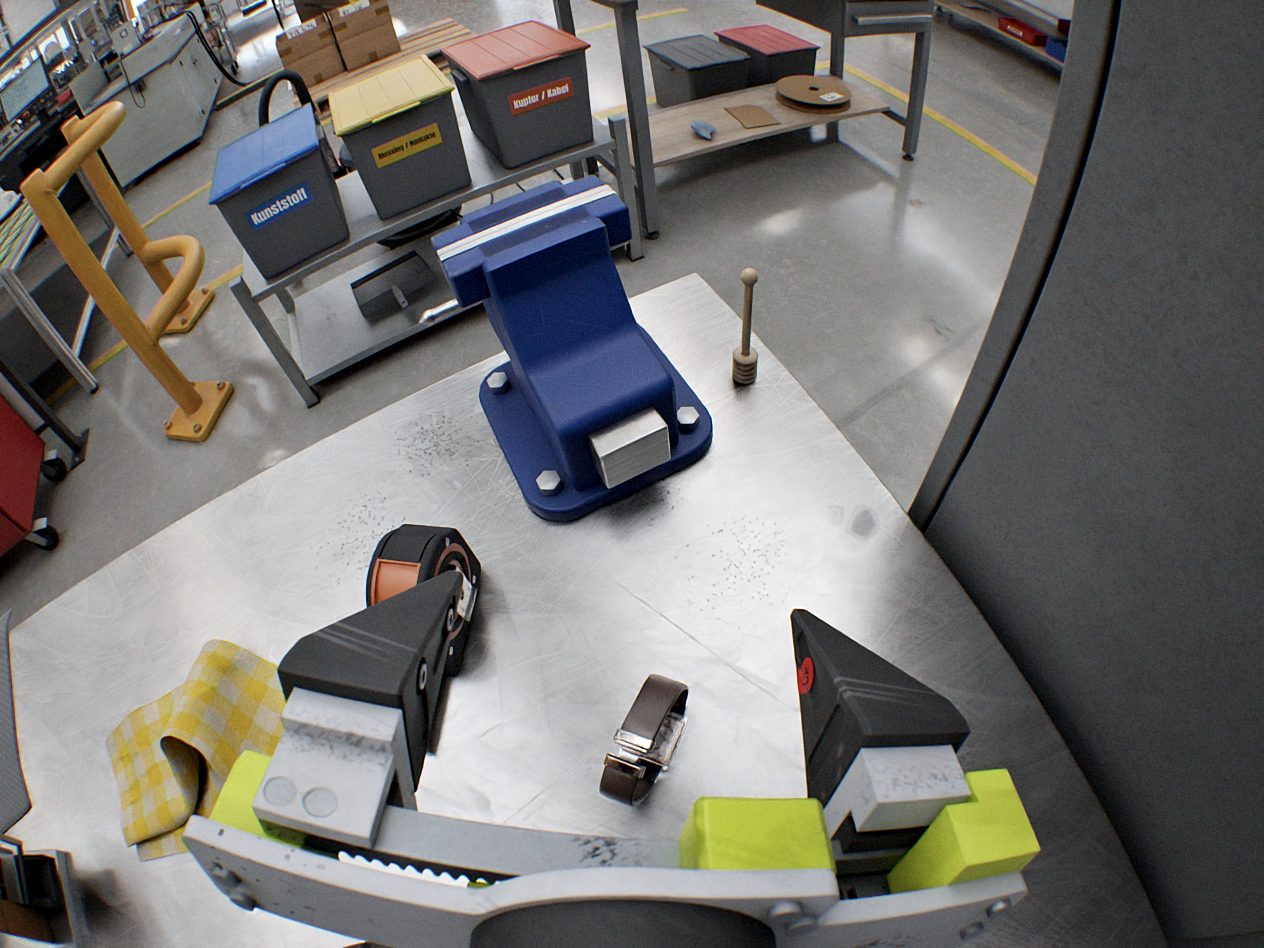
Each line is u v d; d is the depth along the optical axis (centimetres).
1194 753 22.8
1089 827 29.4
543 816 35.8
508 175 155.4
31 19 577.4
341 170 187.6
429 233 203.8
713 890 8.2
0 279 146.2
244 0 878.5
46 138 266.5
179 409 186.7
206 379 197.1
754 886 8.3
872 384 160.3
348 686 11.1
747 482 46.7
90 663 44.1
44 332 175.8
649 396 41.6
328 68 319.4
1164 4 10.5
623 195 175.4
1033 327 27.4
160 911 31.8
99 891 32.1
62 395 215.1
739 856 8.8
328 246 148.8
